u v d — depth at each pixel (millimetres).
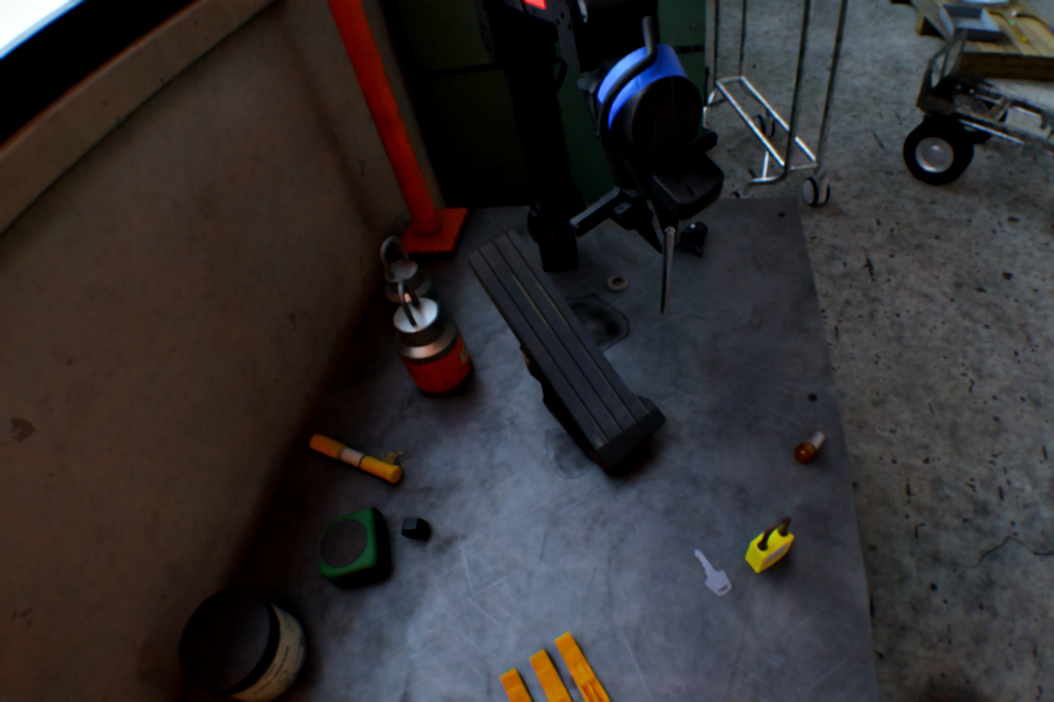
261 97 721
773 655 504
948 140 1908
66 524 477
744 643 516
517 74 653
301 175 814
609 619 553
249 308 721
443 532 646
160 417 588
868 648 490
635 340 781
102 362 517
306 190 828
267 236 750
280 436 787
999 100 1923
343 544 615
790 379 696
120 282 534
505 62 674
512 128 1136
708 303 802
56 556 465
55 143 425
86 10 452
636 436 635
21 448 436
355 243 964
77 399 491
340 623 596
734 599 544
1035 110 1881
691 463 647
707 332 768
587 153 1151
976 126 1880
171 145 586
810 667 490
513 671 526
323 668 566
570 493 650
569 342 650
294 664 555
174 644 596
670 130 418
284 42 756
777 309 772
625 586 572
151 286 572
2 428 419
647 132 412
